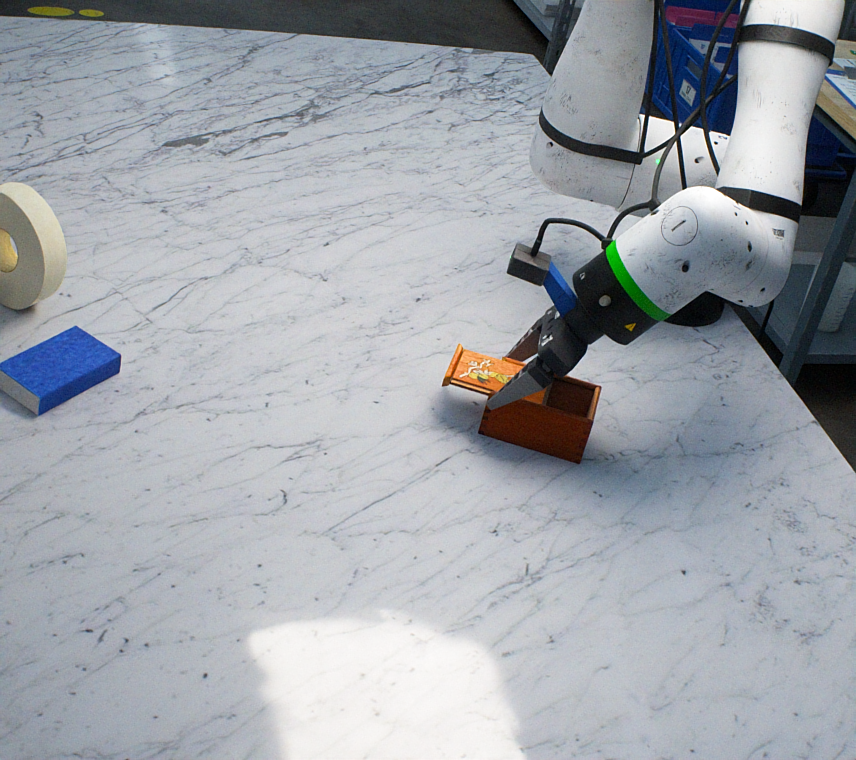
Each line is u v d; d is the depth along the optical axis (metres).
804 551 1.645
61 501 1.453
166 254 1.883
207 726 1.255
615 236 2.193
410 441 1.662
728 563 1.599
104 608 1.344
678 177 1.903
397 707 1.323
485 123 2.437
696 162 1.903
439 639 1.408
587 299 1.600
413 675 1.361
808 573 1.613
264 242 1.960
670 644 1.470
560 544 1.567
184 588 1.391
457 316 1.907
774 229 1.641
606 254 1.604
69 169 2.018
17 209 1.632
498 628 1.438
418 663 1.375
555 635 1.447
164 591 1.381
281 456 1.590
